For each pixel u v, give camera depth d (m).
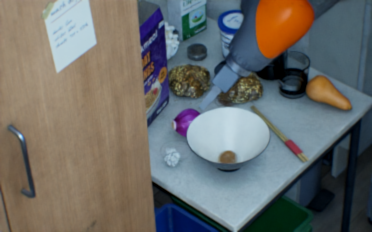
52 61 1.703
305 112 2.358
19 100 1.680
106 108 1.887
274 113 2.359
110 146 1.952
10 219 1.803
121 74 1.877
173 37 2.492
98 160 1.941
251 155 2.201
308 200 3.091
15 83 1.653
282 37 2.122
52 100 1.749
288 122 2.333
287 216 2.793
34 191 1.762
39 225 1.881
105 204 2.029
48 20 1.648
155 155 2.262
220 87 2.206
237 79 2.200
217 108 2.249
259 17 2.121
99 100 1.858
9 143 1.708
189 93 2.402
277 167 2.219
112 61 1.837
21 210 1.817
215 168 2.223
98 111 1.871
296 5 2.095
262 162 2.233
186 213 2.732
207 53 2.545
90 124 1.869
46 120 1.760
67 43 1.712
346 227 2.684
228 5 2.625
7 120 1.678
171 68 2.503
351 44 2.843
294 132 2.306
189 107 2.386
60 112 1.782
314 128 2.314
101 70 1.823
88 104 1.837
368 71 2.892
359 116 2.356
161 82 2.323
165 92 2.362
